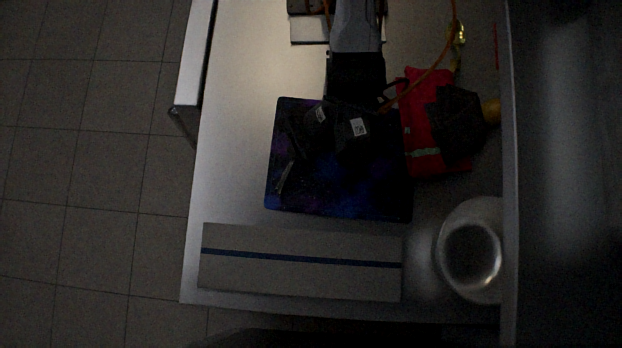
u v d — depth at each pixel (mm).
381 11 725
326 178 941
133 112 1979
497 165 949
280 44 1005
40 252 1849
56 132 1961
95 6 2095
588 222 371
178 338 1781
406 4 1028
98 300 1810
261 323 1796
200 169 947
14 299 1804
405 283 899
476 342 1308
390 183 938
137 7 2090
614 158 353
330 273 893
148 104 1986
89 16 2084
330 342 1291
